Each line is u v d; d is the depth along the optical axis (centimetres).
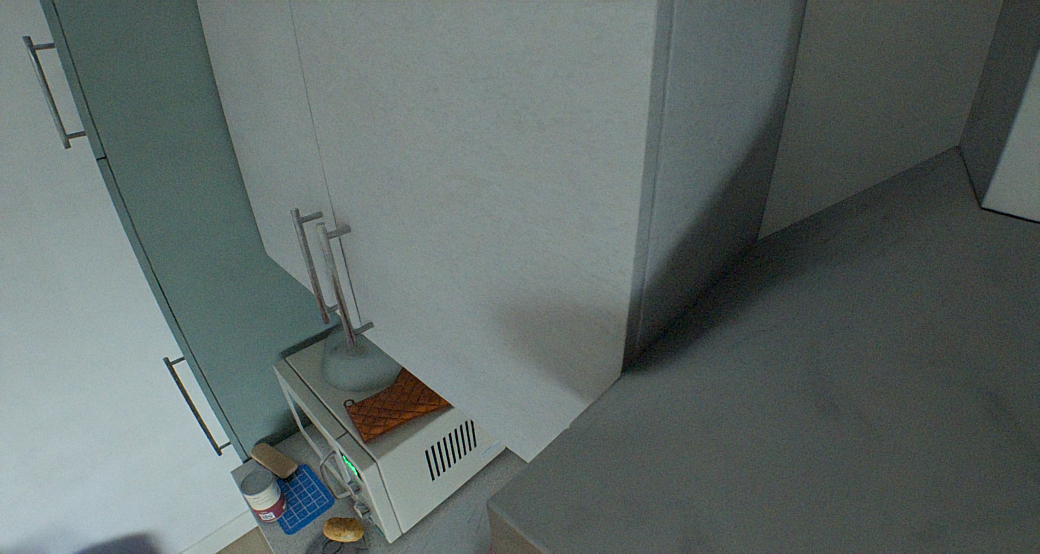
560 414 41.5
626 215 27.9
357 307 68.3
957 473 16.2
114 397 127.3
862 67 40.8
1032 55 18.1
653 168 26.9
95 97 66.1
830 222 40.1
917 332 19.7
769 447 19.8
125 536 139.3
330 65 45.9
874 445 18.1
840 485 17.9
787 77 43.6
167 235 82.7
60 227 104.6
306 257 63.7
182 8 71.7
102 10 62.4
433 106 36.6
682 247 34.7
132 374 130.2
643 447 22.0
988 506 15.2
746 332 25.9
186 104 78.0
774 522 18.1
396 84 39.0
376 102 42.4
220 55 72.1
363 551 90.8
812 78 44.3
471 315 45.4
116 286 120.2
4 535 108.4
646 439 22.2
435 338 53.3
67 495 121.1
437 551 91.5
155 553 149.8
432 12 32.4
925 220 24.8
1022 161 19.4
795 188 49.9
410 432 86.9
